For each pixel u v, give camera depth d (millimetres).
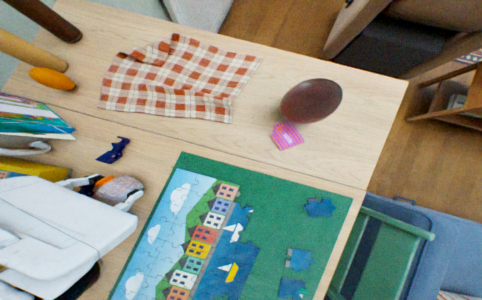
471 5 534
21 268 98
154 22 273
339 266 353
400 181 984
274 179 244
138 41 270
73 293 194
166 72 264
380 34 749
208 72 263
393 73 940
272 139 255
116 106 257
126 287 230
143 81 261
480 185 980
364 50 836
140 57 258
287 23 1078
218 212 238
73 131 255
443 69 1045
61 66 256
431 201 973
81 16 275
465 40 668
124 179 215
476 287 509
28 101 236
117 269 238
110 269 238
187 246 234
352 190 245
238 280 230
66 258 110
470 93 757
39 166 226
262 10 1087
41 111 235
